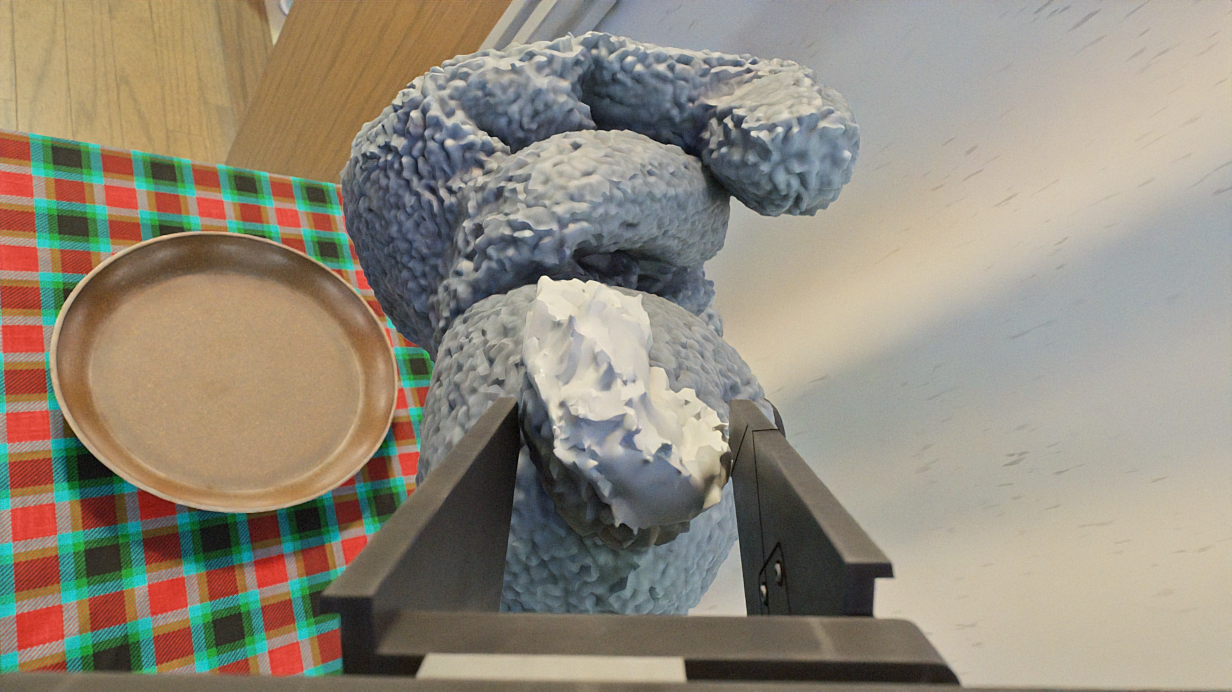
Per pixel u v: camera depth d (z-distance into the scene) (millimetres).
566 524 143
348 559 454
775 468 94
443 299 203
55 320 403
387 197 208
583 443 106
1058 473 302
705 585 160
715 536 155
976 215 316
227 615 394
